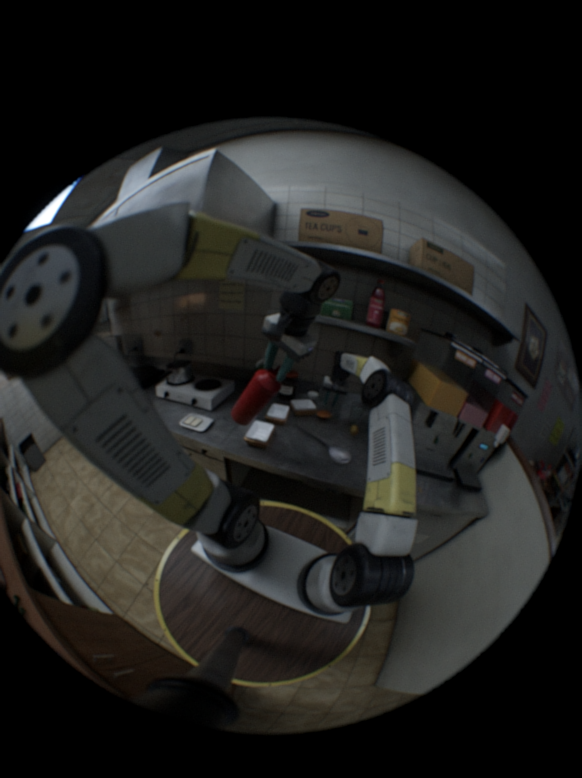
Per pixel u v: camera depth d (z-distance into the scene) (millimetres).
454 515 562
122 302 1202
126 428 123
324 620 284
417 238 423
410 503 251
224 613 295
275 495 1065
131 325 1324
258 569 367
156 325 1250
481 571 294
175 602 293
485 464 587
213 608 301
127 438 126
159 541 1126
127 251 64
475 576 312
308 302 272
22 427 1026
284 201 526
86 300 58
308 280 217
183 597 310
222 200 302
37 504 825
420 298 631
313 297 252
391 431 312
